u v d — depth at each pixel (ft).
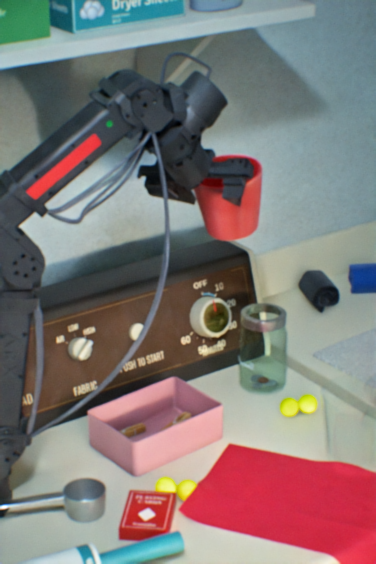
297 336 7.185
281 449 5.956
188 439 5.878
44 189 4.999
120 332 6.335
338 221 7.912
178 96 5.095
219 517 5.439
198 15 5.705
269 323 6.275
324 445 5.985
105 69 6.525
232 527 5.369
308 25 7.221
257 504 5.517
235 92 7.078
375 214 8.088
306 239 7.802
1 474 5.362
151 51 6.465
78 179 6.661
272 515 5.447
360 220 8.026
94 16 5.400
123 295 6.338
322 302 7.432
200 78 5.164
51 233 6.679
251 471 5.777
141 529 5.260
